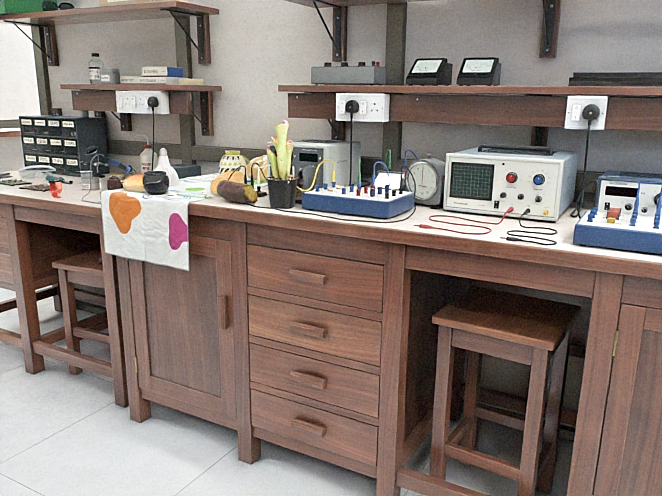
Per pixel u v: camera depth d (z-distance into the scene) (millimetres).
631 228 1265
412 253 1486
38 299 3114
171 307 1958
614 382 1313
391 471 1658
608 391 1325
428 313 1853
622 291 1266
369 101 1902
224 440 2061
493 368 2191
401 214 1644
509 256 1336
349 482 1846
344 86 1932
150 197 1849
